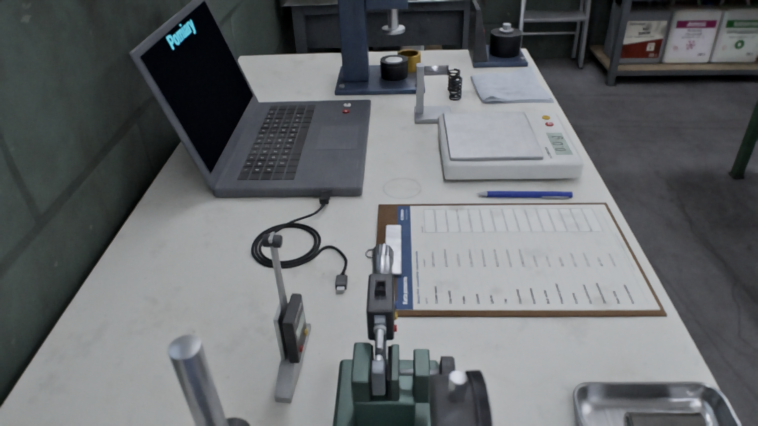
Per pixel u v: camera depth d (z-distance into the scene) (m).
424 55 1.339
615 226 0.740
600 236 0.723
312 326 0.621
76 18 0.722
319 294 0.663
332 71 1.277
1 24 0.581
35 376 0.577
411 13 1.939
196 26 0.923
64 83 0.696
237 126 0.977
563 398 0.527
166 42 0.814
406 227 0.758
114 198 0.820
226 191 0.839
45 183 0.657
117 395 0.553
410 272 0.682
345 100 1.091
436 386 0.288
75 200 0.720
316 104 1.081
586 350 0.574
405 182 0.863
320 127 0.996
